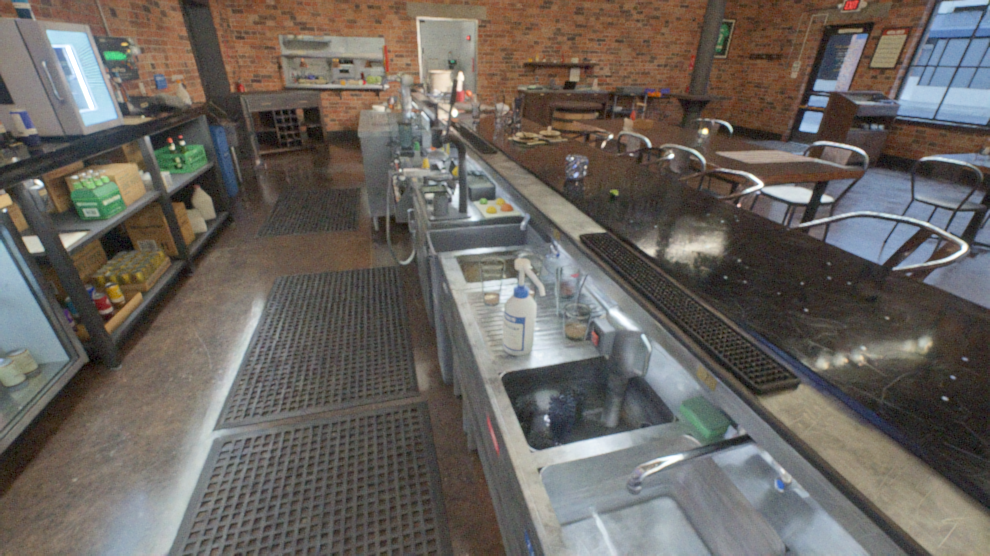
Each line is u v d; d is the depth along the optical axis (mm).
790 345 676
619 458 880
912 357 655
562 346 1192
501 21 8047
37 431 1810
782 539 709
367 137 3542
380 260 3389
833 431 537
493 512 1531
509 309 1084
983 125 6102
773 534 724
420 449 1760
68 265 1896
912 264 3541
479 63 8282
